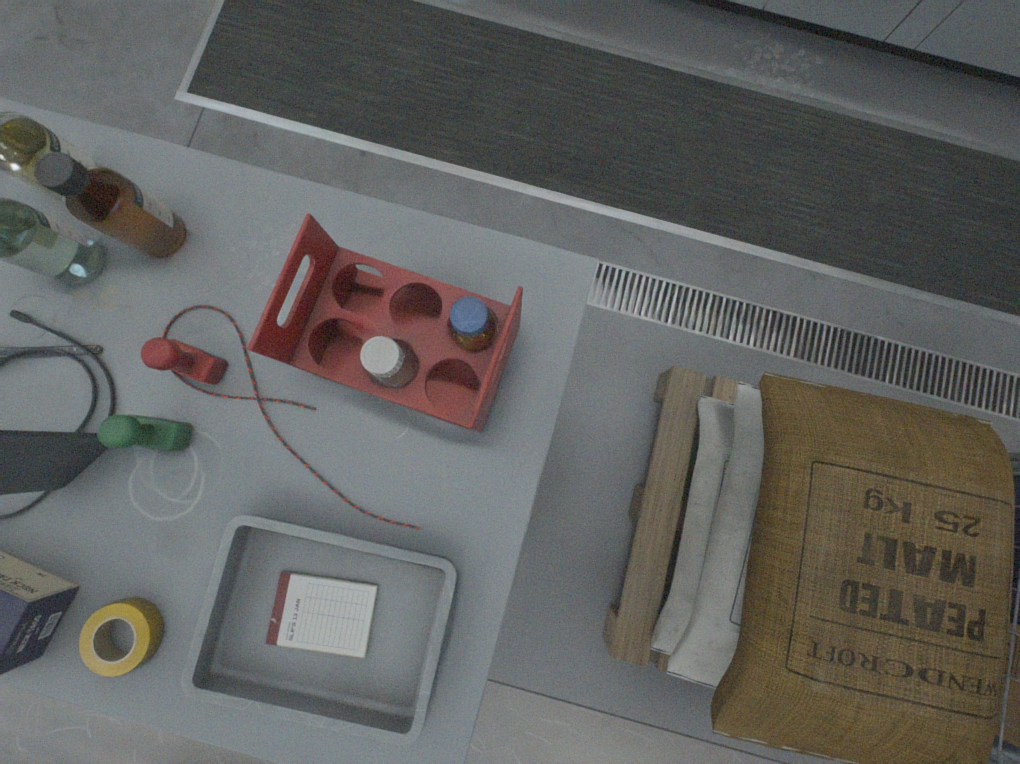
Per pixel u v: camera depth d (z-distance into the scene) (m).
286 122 1.451
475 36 1.506
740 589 0.881
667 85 1.501
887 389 1.388
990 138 1.506
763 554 0.781
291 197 0.517
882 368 1.397
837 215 1.454
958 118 1.513
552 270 0.513
